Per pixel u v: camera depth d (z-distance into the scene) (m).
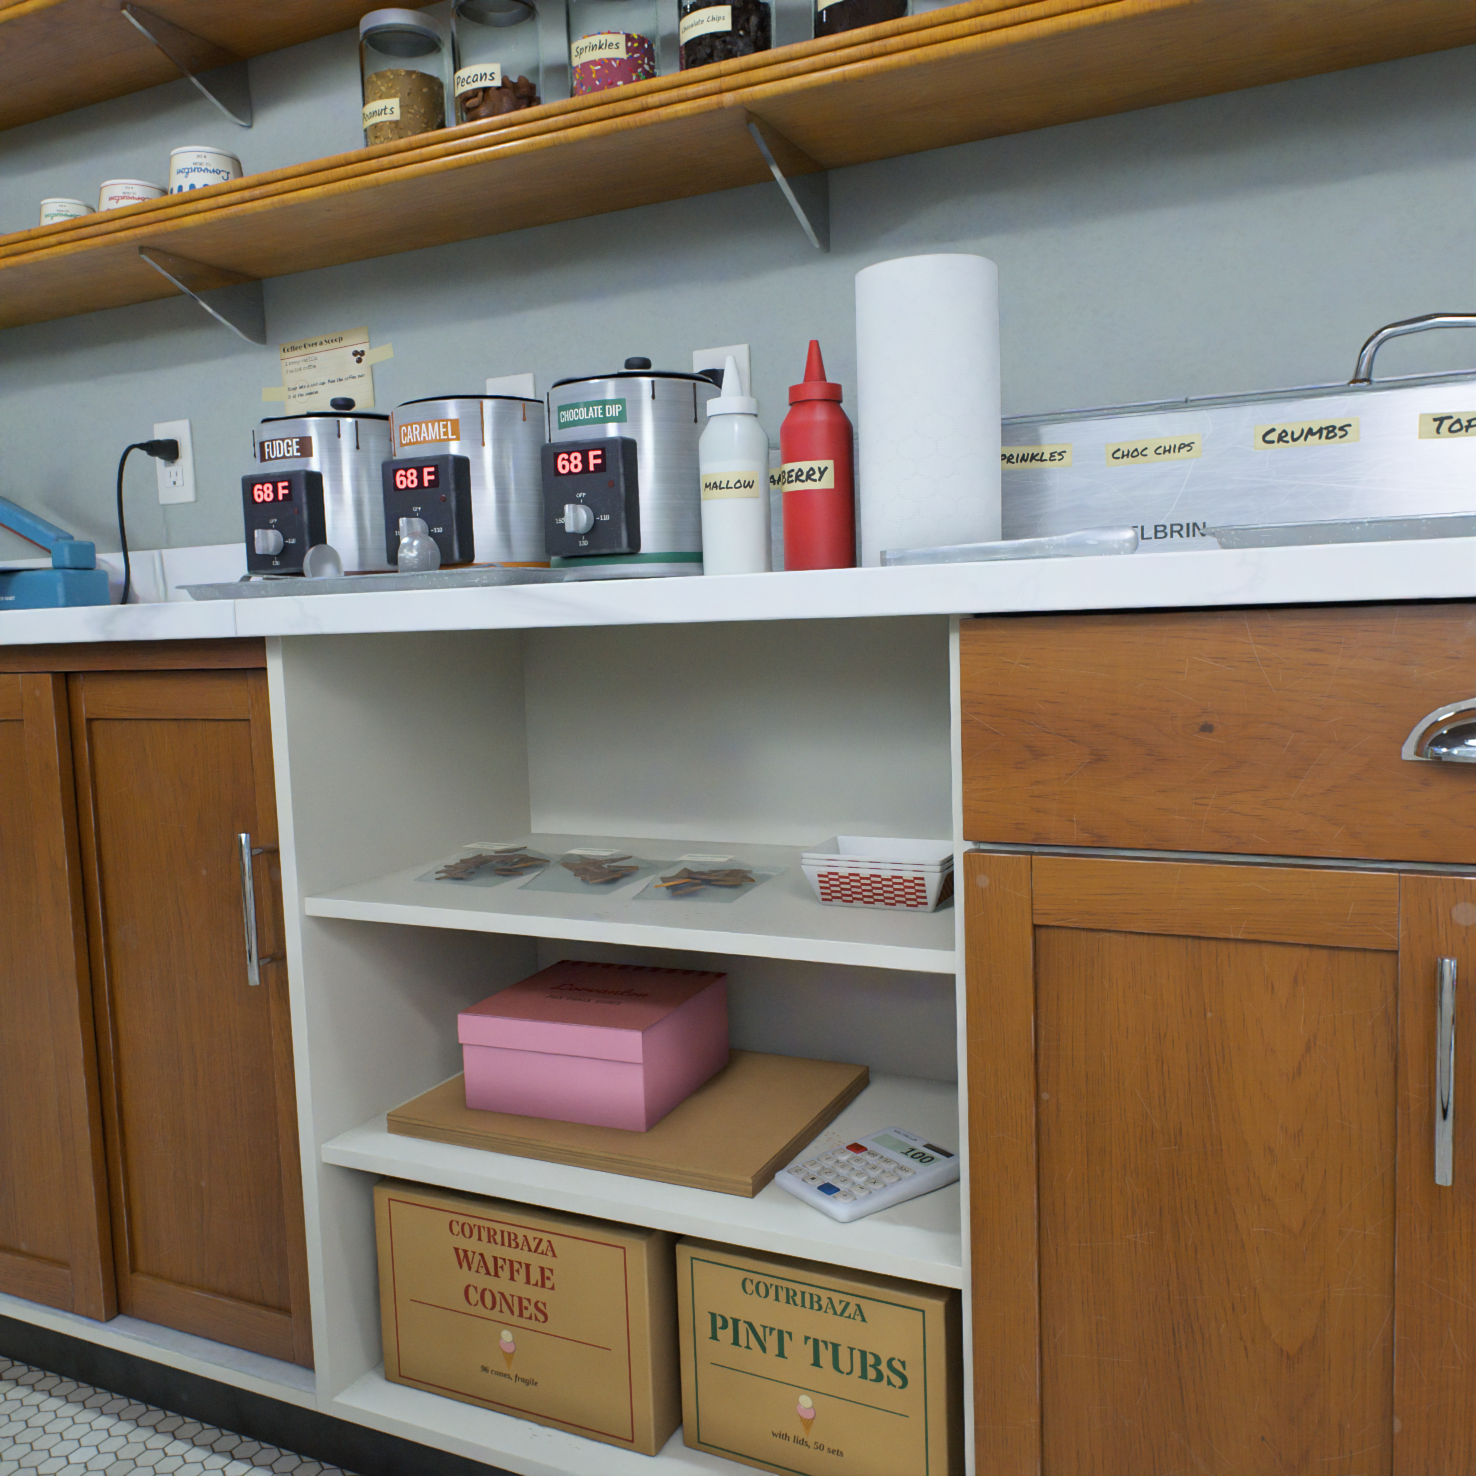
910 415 0.977
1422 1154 0.832
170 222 1.456
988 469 0.993
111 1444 1.440
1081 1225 0.942
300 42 1.656
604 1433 1.220
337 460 1.364
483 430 1.279
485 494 1.285
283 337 1.723
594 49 1.290
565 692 1.571
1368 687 0.819
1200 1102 0.897
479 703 1.516
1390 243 1.160
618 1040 1.240
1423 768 0.810
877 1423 1.114
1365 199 1.165
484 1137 1.262
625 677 1.533
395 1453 1.346
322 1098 1.294
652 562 1.208
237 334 1.757
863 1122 1.300
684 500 1.216
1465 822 0.803
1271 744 0.847
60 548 1.740
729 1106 1.302
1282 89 1.185
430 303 1.616
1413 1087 0.831
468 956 1.502
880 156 1.339
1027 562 0.880
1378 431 0.971
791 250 1.404
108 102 1.818
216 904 1.354
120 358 1.857
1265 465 1.006
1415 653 0.806
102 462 1.894
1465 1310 0.830
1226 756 0.860
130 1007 1.428
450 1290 1.285
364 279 1.656
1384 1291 0.858
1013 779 0.924
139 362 1.842
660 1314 1.205
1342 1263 0.867
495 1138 1.256
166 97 1.771
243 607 1.194
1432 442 0.956
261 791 1.300
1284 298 1.201
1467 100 1.124
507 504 1.293
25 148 1.899
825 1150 1.236
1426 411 0.956
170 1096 1.414
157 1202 1.440
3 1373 1.587
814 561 1.044
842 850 1.219
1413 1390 0.849
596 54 1.290
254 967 1.270
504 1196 1.197
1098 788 0.898
